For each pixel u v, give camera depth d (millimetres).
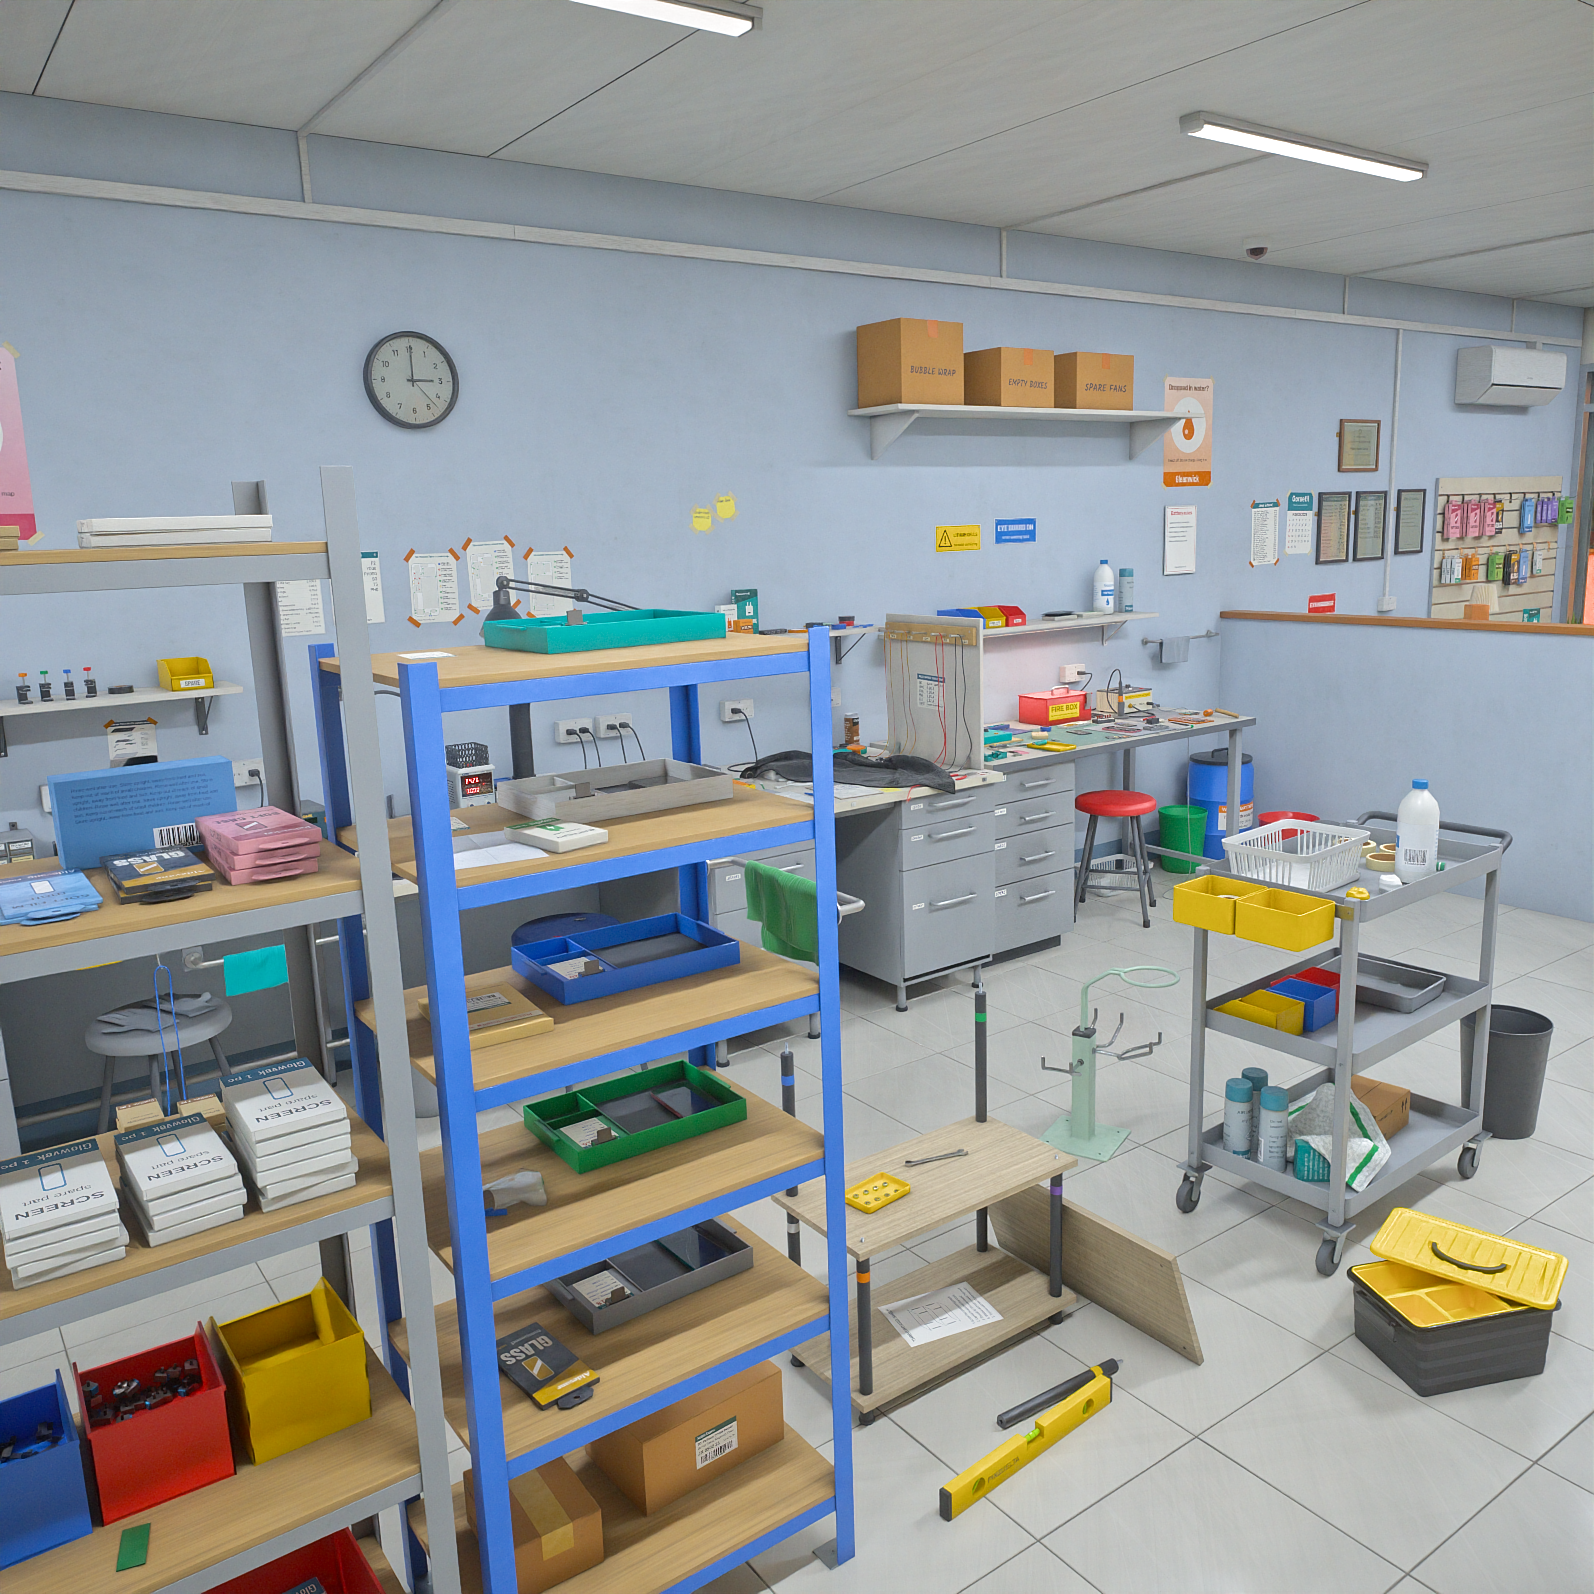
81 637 3554
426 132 3739
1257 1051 4071
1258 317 6229
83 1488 1552
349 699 1472
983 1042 2806
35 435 3427
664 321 4431
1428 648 5566
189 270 3581
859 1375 2442
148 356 3553
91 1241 1417
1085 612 5672
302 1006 1885
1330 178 4603
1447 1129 3263
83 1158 1530
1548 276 6813
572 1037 1765
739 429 4660
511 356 4140
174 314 3575
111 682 3612
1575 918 5235
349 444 3890
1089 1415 2447
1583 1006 4346
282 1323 1909
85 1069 3711
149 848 1638
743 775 4545
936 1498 2264
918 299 5041
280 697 1807
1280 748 6218
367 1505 1628
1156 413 5471
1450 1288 2575
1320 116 3858
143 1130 1600
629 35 3048
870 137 3926
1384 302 6798
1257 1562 2105
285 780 1827
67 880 1511
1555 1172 3287
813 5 2904
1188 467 6087
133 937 1380
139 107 3441
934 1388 2549
